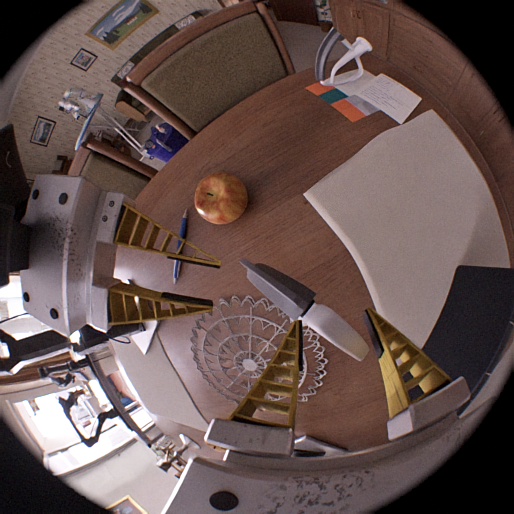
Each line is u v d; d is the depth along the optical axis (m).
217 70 0.230
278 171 0.229
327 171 0.201
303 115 0.212
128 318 0.080
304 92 0.209
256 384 0.056
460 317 0.072
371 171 0.173
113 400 0.605
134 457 0.546
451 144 0.091
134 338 0.352
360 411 0.147
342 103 0.182
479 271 0.057
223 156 0.268
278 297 0.067
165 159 1.073
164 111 0.286
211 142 0.281
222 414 0.252
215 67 0.221
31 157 0.997
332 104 0.190
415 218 0.147
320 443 0.154
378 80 0.140
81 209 0.056
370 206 0.176
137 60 0.996
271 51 0.202
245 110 0.256
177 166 0.314
